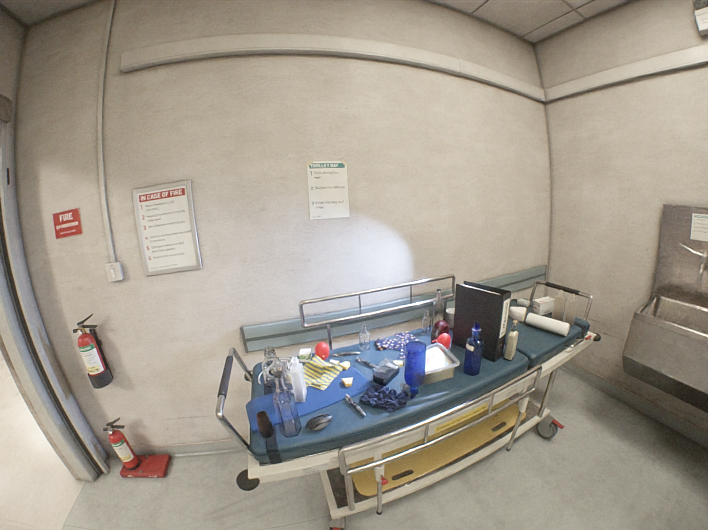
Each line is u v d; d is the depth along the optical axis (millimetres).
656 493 524
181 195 1114
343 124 1271
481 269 1699
